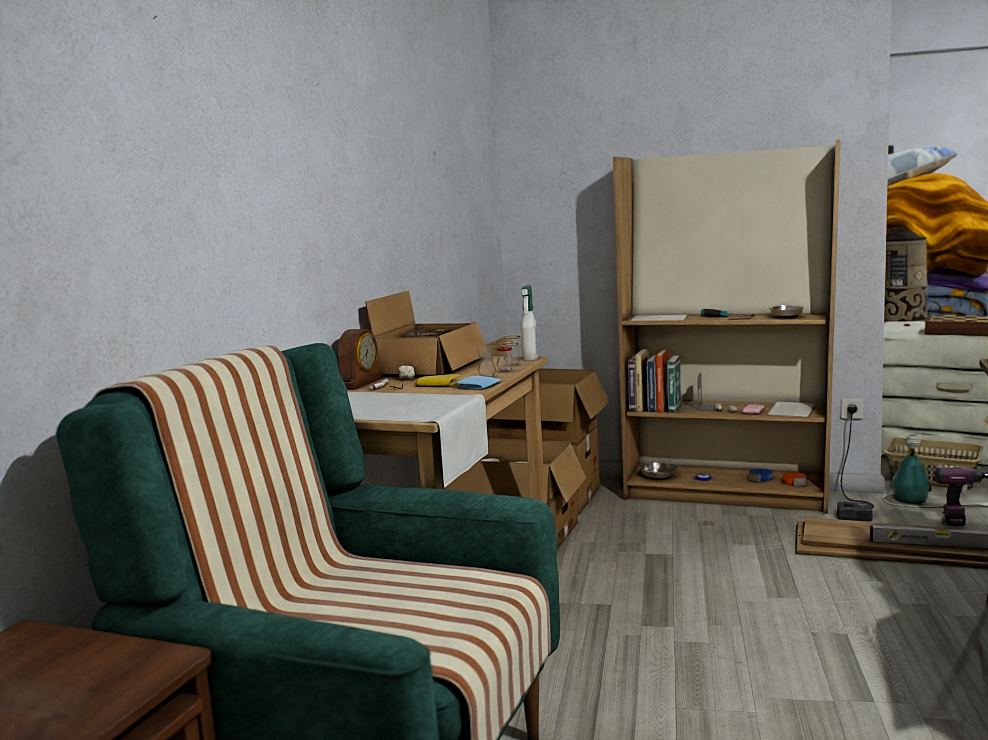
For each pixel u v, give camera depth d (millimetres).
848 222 3455
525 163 3876
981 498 3474
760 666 2354
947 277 4811
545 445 3434
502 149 3902
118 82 1861
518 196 3917
